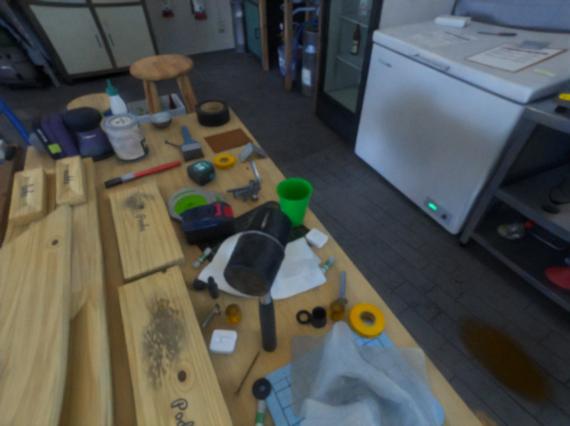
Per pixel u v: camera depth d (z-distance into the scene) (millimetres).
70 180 850
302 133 2687
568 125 1148
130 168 979
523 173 1511
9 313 546
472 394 1242
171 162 982
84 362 509
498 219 1720
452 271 1649
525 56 1450
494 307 1501
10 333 521
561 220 1294
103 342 548
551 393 1265
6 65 3157
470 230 1670
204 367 525
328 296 646
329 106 2601
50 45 3190
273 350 564
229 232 750
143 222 771
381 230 1861
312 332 593
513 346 1373
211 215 730
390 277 1625
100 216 827
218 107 1208
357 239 1812
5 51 3110
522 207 1363
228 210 760
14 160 1069
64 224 694
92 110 960
